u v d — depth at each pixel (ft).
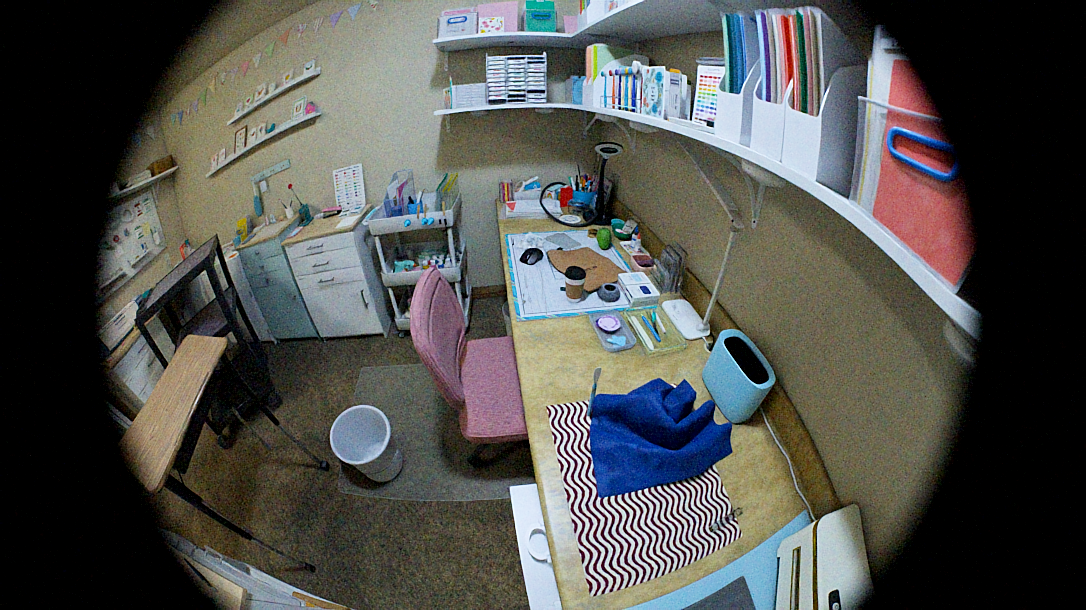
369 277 5.636
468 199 6.102
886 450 0.691
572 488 1.821
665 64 2.883
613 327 2.999
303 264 4.935
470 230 6.511
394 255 6.201
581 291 3.305
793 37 0.570
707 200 2.921
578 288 3.246
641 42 3.187
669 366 2.671
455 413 4.961
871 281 1.034
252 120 3.554
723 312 2.836
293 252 4.734
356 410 3.862
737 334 2.317
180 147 2.606
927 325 0.519
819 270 1.570
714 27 1.652
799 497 1.373
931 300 0.489
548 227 4.992
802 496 1.355
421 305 2.873
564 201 5.701
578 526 1.594
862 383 1.090
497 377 3.867
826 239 1.448
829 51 0.447
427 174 5.629
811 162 0.845
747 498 1.546
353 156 5.030
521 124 5.352
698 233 3.201
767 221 2.092
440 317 3.383
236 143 3.615
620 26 2.560
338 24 3.013
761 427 2.025
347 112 4.431
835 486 1.090
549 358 2.785
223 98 2.681
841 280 1.343
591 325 3.131
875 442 0.821
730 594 0.907
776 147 1.047
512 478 4.064
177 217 3.566
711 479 1.749
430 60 4.227
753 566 1.043
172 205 3.208
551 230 4.899
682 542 1.398
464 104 4.028
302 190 5.096
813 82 0.629
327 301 5.525
